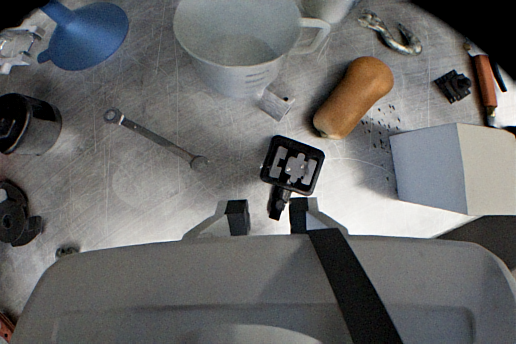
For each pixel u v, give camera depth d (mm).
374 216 399
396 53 290
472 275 97
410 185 340
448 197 267
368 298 89
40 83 317
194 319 108
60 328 117
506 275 91
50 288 130
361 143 358
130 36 295
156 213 408
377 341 77
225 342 80
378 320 82
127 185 392
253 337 79
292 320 101
